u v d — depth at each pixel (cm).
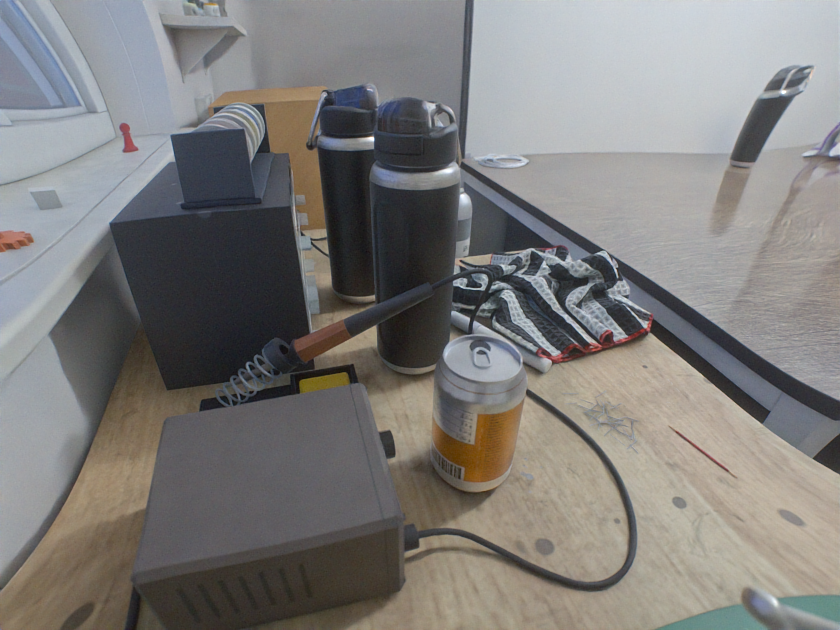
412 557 29.7
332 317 56.0
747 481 34.5
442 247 38.1
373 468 25.7
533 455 37.3
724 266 72.0
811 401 45.8
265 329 42.9
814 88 160.2
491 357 30.5
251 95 109.0
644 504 33.0
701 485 34.3
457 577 28.5
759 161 151.3
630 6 127.2
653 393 44.0
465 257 72.6
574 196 104.3
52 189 46.9
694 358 198.2
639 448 37.9
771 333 54.4
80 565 28.5
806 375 47.1
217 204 37.0
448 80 178.3
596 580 28.1
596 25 127.6
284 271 40.2
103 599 26.8
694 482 34.6
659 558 29.2
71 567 28.5
